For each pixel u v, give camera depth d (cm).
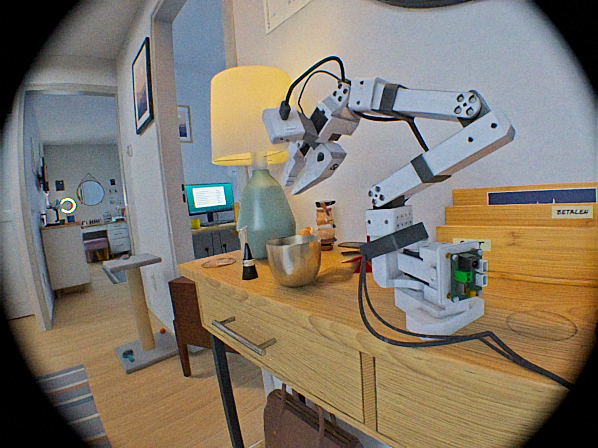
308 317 31.0
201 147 304.6
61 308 256.3
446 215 42.4
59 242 287.4
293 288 39.5
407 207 30.1
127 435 98.7
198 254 302.4
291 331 38.8
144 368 150.8
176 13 147.4
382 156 56.6
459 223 41.1
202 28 217.7
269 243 41.9
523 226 34.7
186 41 233.5
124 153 241.0
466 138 21.9
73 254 297.6
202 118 304.9
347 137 62.2
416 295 27.3
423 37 46.7
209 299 59.1
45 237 277.0
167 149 157.6
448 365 19.8
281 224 58.4
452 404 22.7
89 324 215.9
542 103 35.7
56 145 484.0
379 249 28.7
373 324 26.8
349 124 33.3
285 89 56.1
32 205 237.2
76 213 513.0
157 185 172.5
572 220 30.3
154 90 154.6
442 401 23.4
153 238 197.1
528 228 31.2
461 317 23.6
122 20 185.5
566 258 28.4
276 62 76.0
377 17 52.4
